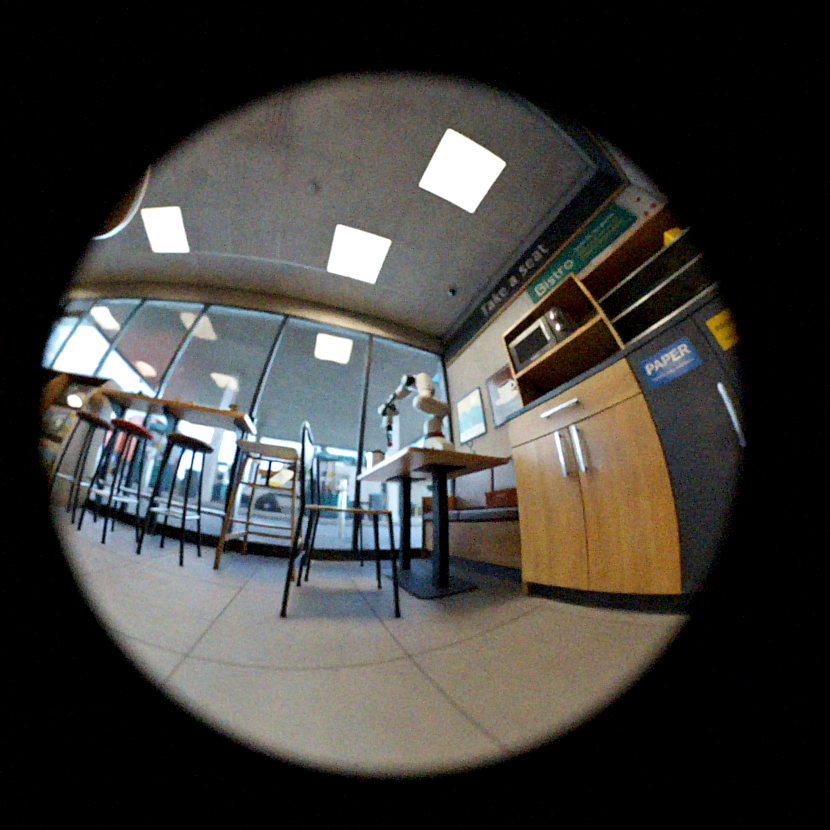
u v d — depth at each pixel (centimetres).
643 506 43.4
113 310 190.1
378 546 112.1
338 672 34.8
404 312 276.1
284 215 149.6
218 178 97.6
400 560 146.6
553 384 132.6
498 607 70.7
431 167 115.2
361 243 186.7
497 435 189.5
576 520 65.6
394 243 187.6
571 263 118.3
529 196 123.5
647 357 46.8
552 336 106.2
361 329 267.3
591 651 27.9
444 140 92.3
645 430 47.1
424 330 305.7
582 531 62.0
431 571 136.5
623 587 40.4
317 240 180.1
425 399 128.7
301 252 190.8
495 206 140.5
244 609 57.1
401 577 123.2
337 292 245.1
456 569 141.6
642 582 35.3
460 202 142.4
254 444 112.7
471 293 240.7
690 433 32.6
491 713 19.8
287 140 85.0
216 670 23.8
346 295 250.0
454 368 276.0
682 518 30.5
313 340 336.9
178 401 132.9
